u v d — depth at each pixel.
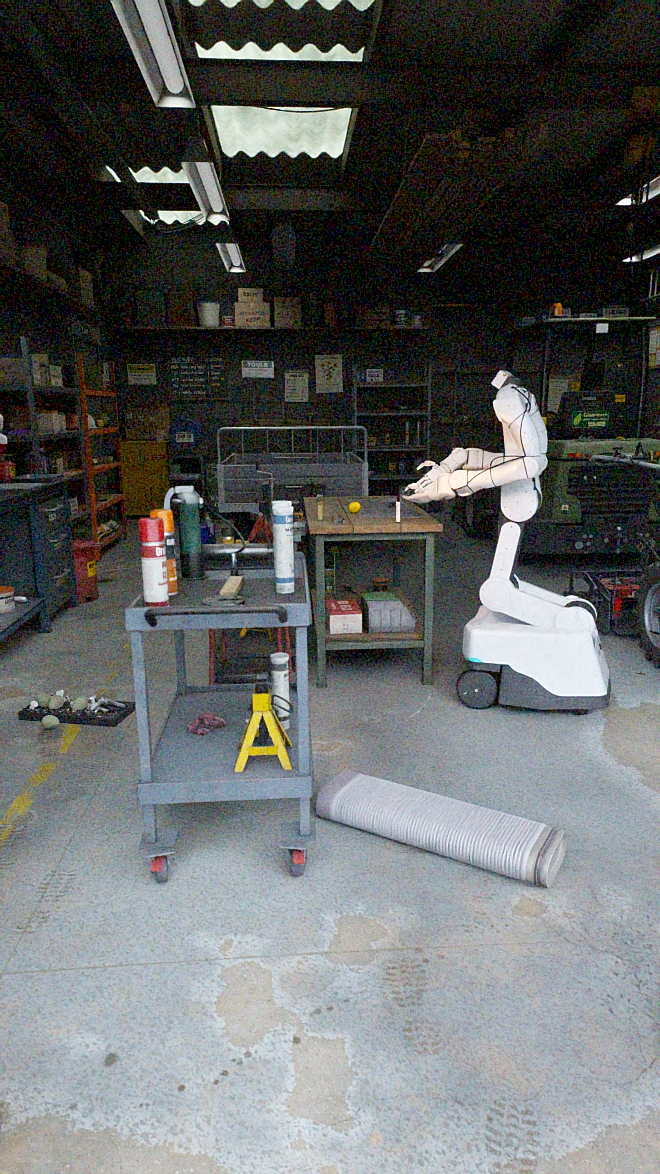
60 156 6.505
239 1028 1.652
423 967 1.821
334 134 5.975
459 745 2.997
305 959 1.850
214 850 2.304
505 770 2.790
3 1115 1.471
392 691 3.573
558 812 2.502
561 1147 1.395
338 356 9.437
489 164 4.447
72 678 3.797
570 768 2.804
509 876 2.147
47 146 6.343
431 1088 1.508
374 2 4.151
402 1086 1.512
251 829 2.415
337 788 2.459
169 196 6.686
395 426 9.683
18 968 1.841
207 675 3.815
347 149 5.936
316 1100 1.485
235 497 6.339
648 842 2.333
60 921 2.001
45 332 6.759
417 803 2.362
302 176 7.130
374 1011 1.693
